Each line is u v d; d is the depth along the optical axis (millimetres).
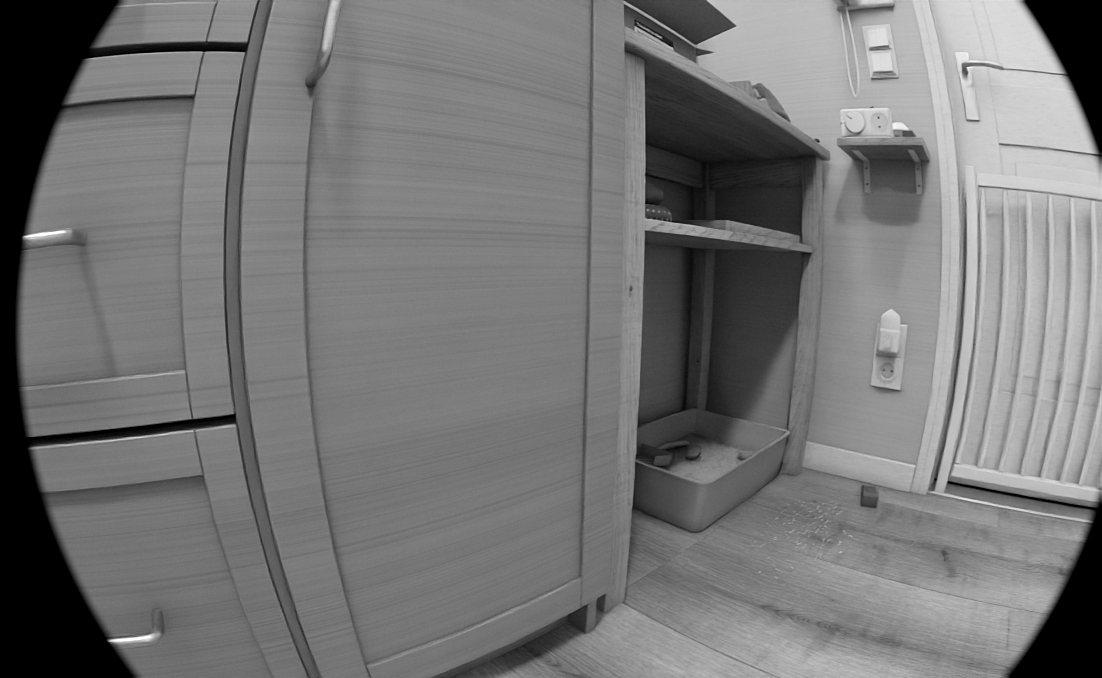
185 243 256
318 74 282
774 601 666
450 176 400
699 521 902
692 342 1361
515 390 473
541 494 510
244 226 286
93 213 203
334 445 355
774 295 1250
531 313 476
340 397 356
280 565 339
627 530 678
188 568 264
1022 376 774
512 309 461
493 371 454
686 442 1246
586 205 509
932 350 935
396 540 398
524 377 479
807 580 709
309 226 325
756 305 1293
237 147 290
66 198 183
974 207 835
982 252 839
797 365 1133
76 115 174
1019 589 496
